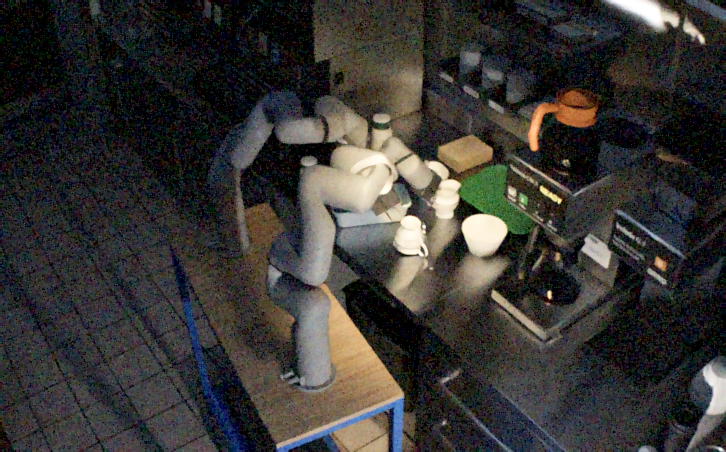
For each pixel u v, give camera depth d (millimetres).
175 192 4005
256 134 2193
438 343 2240
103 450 3017
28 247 4031
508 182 2033
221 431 3096
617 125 2088
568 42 2137
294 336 1955
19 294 3743
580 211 1912
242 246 2471
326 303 1889
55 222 4193
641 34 2145
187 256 2485
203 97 3327
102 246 4018
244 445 2862
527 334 2213
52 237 4090
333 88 2858
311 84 2960
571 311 2211
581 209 1910
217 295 2343
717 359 1941
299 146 2925
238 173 2331
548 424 1962
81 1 4085
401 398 2047
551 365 2118
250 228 2585
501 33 2633
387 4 2787
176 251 2505
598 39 2175
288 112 2134
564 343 2179
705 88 2021
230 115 3142
